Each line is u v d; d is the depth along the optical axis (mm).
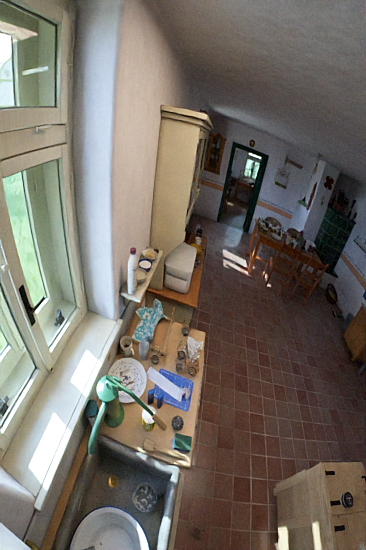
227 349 2492
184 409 1015
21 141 410
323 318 3420
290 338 2846
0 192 369
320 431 1790
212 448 1607
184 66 1201
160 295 1656
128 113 669
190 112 977
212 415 1843
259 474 1463
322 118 1221
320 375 2395
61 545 459
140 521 707
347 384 2318
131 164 835
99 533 621
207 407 1897
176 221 1362
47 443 566
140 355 1158
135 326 1357
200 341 1385
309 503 901
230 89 1647
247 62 916
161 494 748
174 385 1107
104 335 994
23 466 476
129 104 654
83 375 810
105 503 725
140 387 1035
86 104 568
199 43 856
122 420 894
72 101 561
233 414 1880
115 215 802
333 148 1972
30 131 430
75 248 826
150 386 1075
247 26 569
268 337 2779
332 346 2879
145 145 940
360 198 3440
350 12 271
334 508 743
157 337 1334
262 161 4683
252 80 1184
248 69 1014
